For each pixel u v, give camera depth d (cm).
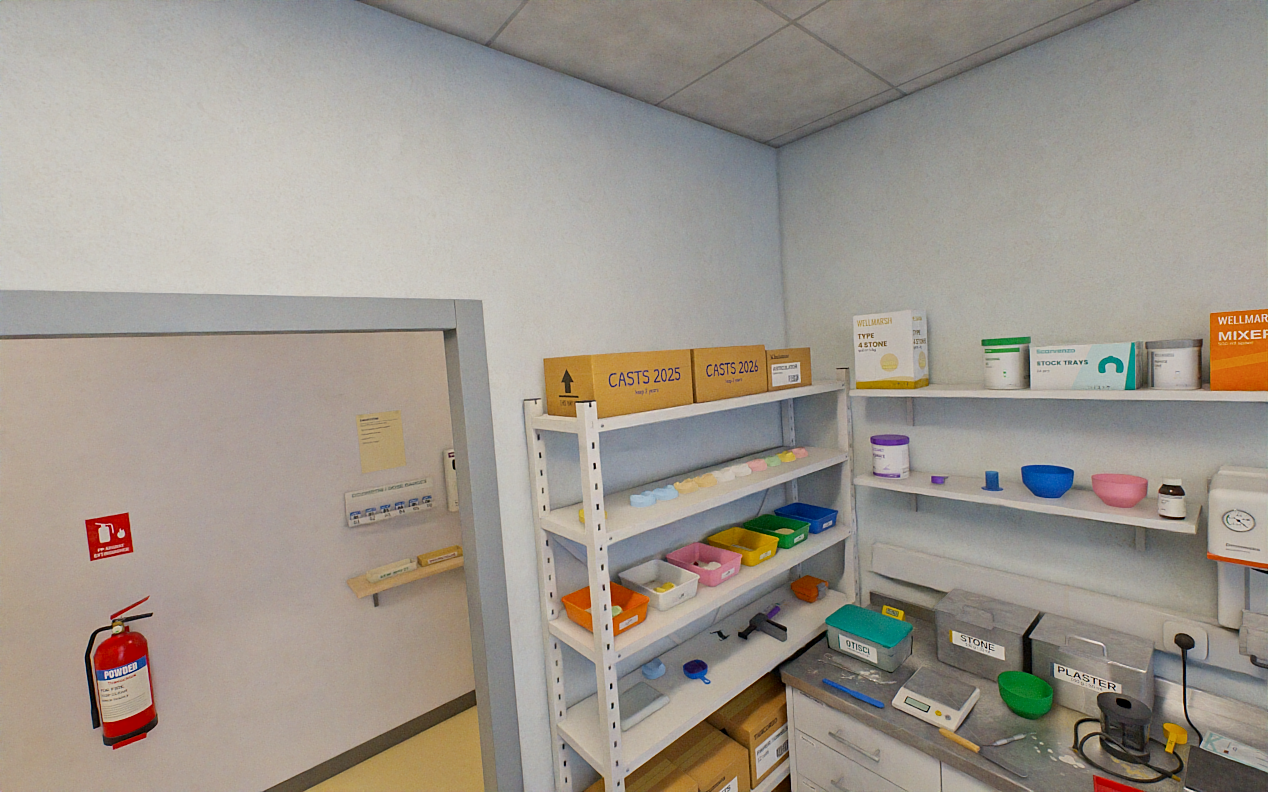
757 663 171.8
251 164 107.2
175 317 98.9
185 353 221.4
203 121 102.3
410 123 127.5
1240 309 130.9
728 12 132.7
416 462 282.6
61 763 198.3
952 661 166.3
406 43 126.9
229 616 230.9
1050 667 146.7
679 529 187.5
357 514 261.7
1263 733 131.7
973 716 144.2
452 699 295.3
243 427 234.1
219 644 228.7
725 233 203.9
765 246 220.7
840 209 206.7
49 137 89.2
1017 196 163.2
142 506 212.8
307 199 113.6
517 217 146.1
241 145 106.2
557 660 149.7
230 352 231.1
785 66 160.1
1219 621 132.6
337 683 258.2
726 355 160.7
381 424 271.1
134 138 96.0
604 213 165.8
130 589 210.5
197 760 223.9
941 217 179.9
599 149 164.5
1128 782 120.2
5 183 86.1
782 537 188.2
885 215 193.9
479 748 268.8
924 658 171.8
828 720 161.0
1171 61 136.0
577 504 156.4
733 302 207.1
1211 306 134.5
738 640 186.1
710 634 191.3
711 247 198.6
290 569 245.6
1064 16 144.0
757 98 179.4
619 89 167.2
